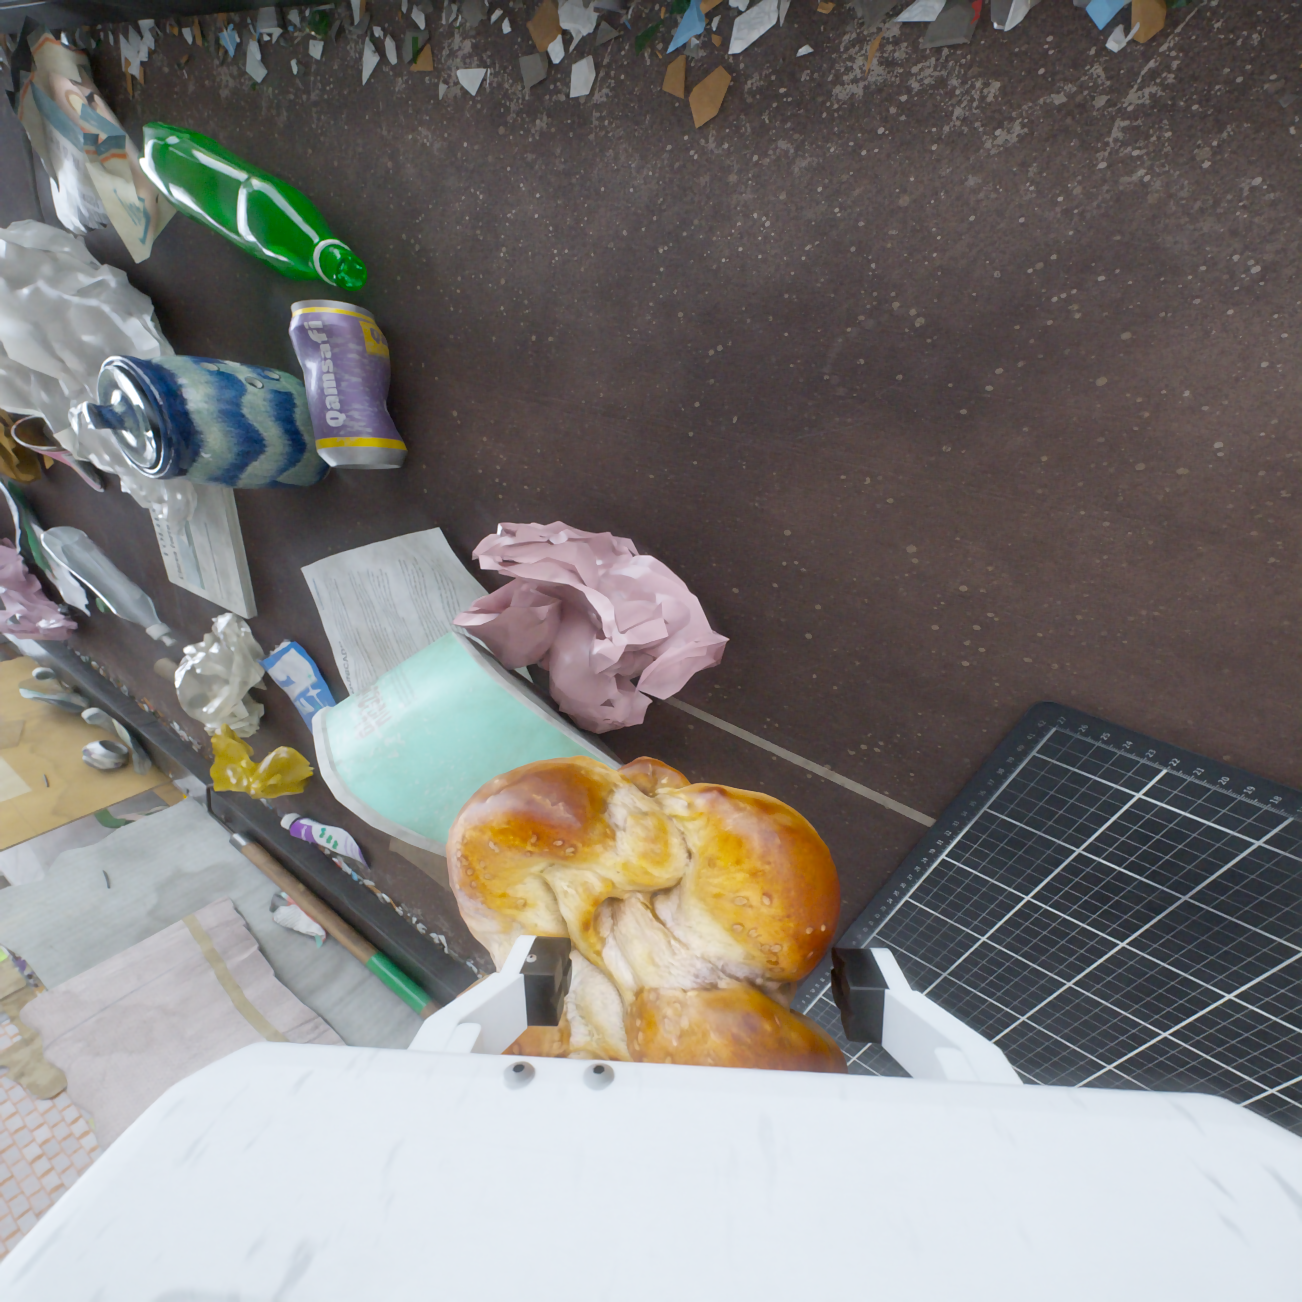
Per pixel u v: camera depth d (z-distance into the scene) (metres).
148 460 0.415
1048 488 0.249
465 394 0.397
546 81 0.295
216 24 0.391
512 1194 0.079
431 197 0.354
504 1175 0.082
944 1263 0.070
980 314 0.240
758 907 0.135
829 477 0.294
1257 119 0.186
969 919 0.342
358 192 0.381
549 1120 0.090
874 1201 0.077
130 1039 0.675
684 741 0.410
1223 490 0.222
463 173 0.337
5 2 0.449
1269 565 0.223
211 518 0.630
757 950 0.135
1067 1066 0.344
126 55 0.445
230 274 0.480
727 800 0.149
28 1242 0.075
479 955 0.711
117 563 0.858
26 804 0.946
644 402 0.331
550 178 0.312
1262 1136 0.085
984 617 0.281
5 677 1.206
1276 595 0.225
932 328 0.250
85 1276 0.071
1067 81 0.204
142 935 0.798
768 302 0.279
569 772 0.161
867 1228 0.074
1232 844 0.260
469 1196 0.079
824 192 0.252
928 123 0.227
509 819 0.150
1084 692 0.271
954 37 0.213
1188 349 0.213
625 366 0.329
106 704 1.057
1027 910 0.322
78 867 0.869
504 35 0.297
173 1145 0.087
